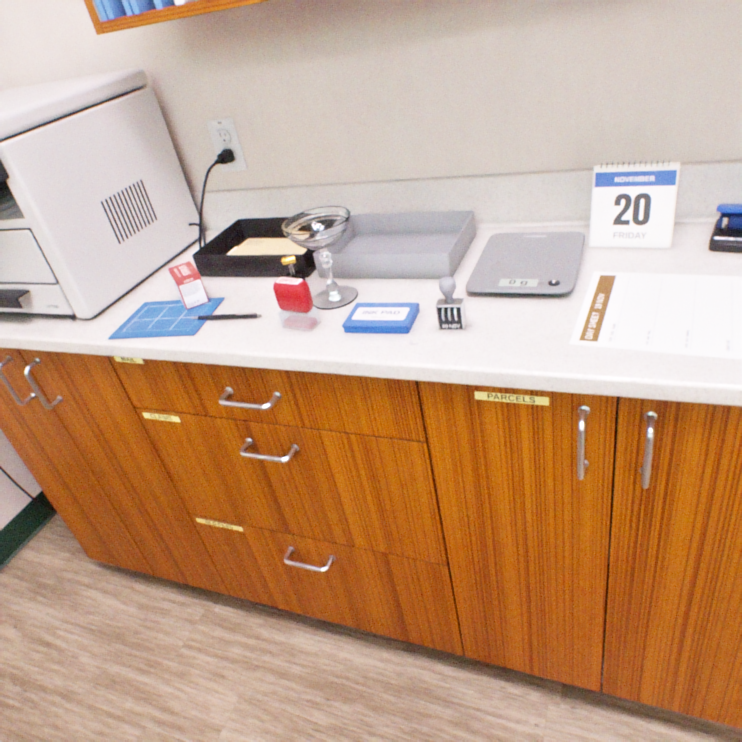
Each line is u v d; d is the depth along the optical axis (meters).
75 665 1.593
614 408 0.806
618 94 1.015
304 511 1.214
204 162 1.393
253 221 1.368
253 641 1.556
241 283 1.204
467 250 1.141
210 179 1.415
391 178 1.250
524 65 1.041
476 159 1.164
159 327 1.101
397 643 1.481
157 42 1.261
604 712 1.271
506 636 1.215
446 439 0.953
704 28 0.923
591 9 0.960
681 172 1.033
